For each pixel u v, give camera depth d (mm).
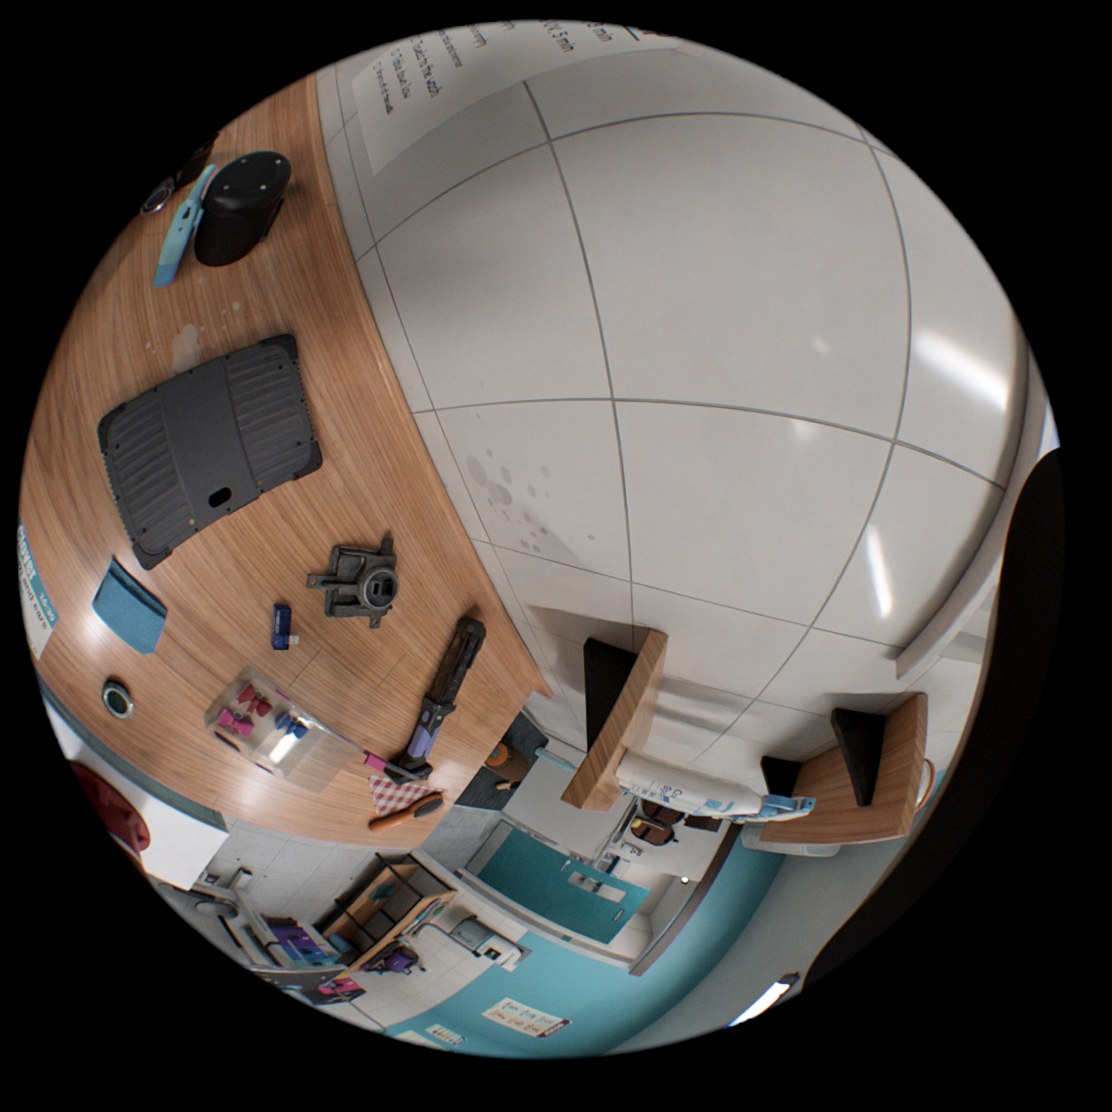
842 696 259
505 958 783
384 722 445
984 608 95
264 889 515
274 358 214
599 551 336
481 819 2575
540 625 551
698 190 84
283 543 288
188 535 178
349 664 383
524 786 1387
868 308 76
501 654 699
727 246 103
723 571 262
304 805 300
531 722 1235
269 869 636
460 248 174
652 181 91
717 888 1077
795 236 76
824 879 493
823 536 182
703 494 226
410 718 494
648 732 613
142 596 135
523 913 1825
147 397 106
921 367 70
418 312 236
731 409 172
